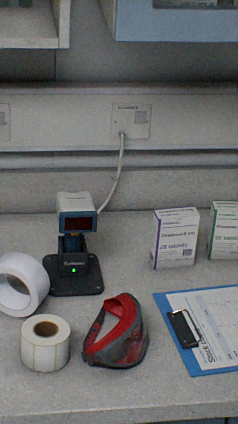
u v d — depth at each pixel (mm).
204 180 1861
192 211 1658
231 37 1361
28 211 1833
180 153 1828
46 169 1790
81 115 1702
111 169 1809
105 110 1704
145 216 1855
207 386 1425
